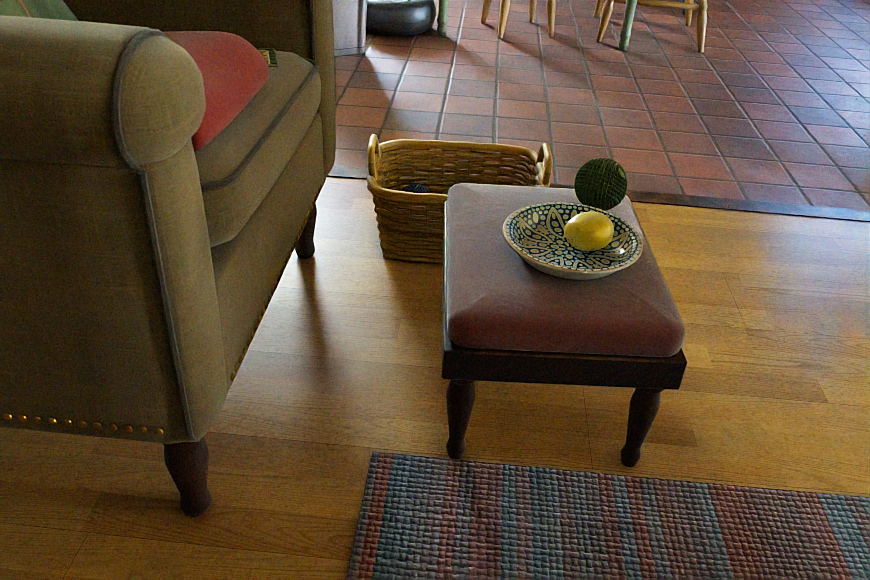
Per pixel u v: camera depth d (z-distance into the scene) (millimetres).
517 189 1268
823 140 2248
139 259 715
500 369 991
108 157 646
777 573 971
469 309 975
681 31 3197
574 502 1053
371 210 1736
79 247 706
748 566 978
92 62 619
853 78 2785
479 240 1117
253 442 1122
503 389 1249
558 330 962
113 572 928
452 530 1003
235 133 930
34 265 721
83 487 1035
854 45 3177
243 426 1148
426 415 1189
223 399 899
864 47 3160
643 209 1811
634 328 967
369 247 1601
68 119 623
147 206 681
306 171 1268
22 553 943
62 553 946
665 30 3195
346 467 1091
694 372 1311
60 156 649
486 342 971
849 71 2856
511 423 1184
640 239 1079
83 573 925
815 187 1968
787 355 1364
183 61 675
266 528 996
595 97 2449
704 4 2862
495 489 1065
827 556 996
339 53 2664
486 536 998
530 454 1131
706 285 1545
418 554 969
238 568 943
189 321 773
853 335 1426
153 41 665
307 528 1000
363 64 2605
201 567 942
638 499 1063
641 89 2540
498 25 3115
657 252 1646
